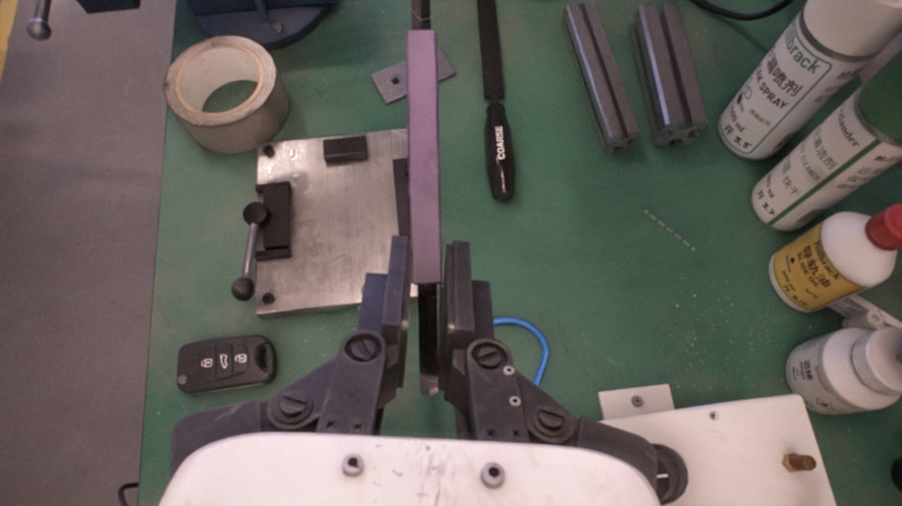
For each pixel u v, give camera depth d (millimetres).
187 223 512
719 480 339
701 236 504
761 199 494
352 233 490
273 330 477
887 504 426
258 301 469
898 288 486
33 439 1231
